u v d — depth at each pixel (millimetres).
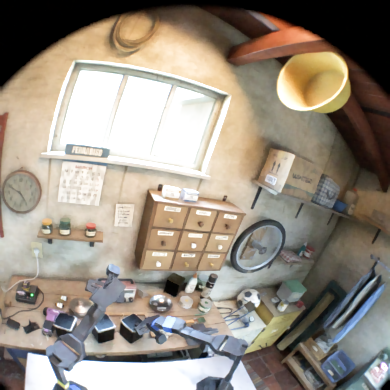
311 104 674
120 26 580
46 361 746
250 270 1741
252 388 943
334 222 2071
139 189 1191
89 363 850
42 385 616
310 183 1291
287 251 1886
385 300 1435
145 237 1180
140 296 1416
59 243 1173
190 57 842
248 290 1906
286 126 1264
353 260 1872
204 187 1326
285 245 1925
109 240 1293
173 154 4807
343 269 1976
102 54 688
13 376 1028
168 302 1422
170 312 1367
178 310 1404
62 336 535
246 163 1329
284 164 1185
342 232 2030
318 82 613
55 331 930
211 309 1497
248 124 1180
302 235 1948
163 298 1435
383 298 1462
